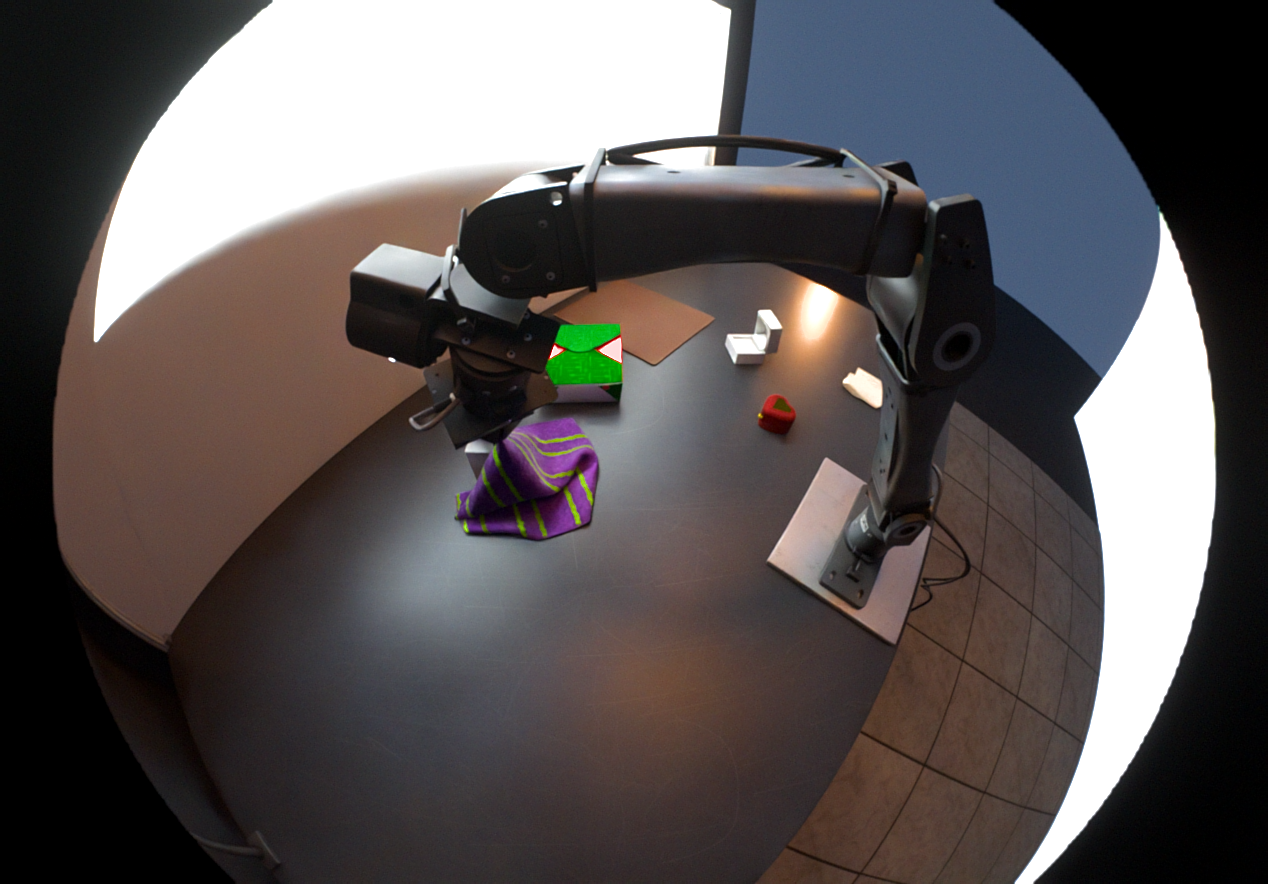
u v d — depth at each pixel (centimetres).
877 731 90.1
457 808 26.8
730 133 97.9
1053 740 63.0
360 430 56.8
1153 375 80.0
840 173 14.2
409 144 35.6
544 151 53.5
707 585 44.7
